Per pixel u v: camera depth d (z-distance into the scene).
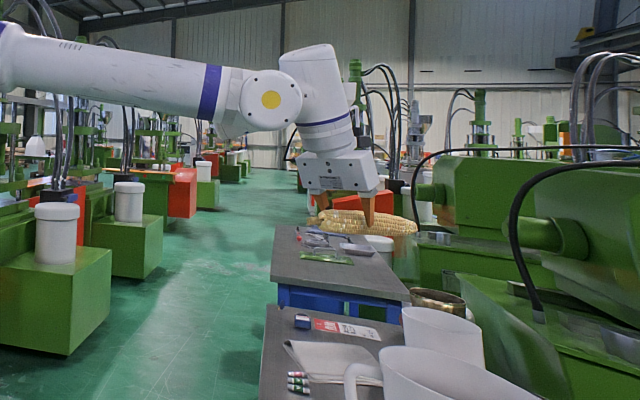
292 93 0.813
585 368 1.875
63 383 2.724
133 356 3.068
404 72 20.088
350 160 0.965
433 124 19.701
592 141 4.839
